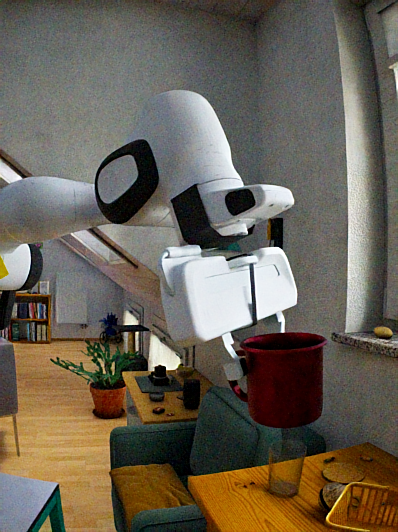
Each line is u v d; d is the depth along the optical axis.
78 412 2.988
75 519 1.550
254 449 0.964
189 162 0.398
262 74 1.538
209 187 0.389
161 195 0.429
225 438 1.074
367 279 1.051
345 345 1.026
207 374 2.150
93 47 1.366
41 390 3.464
